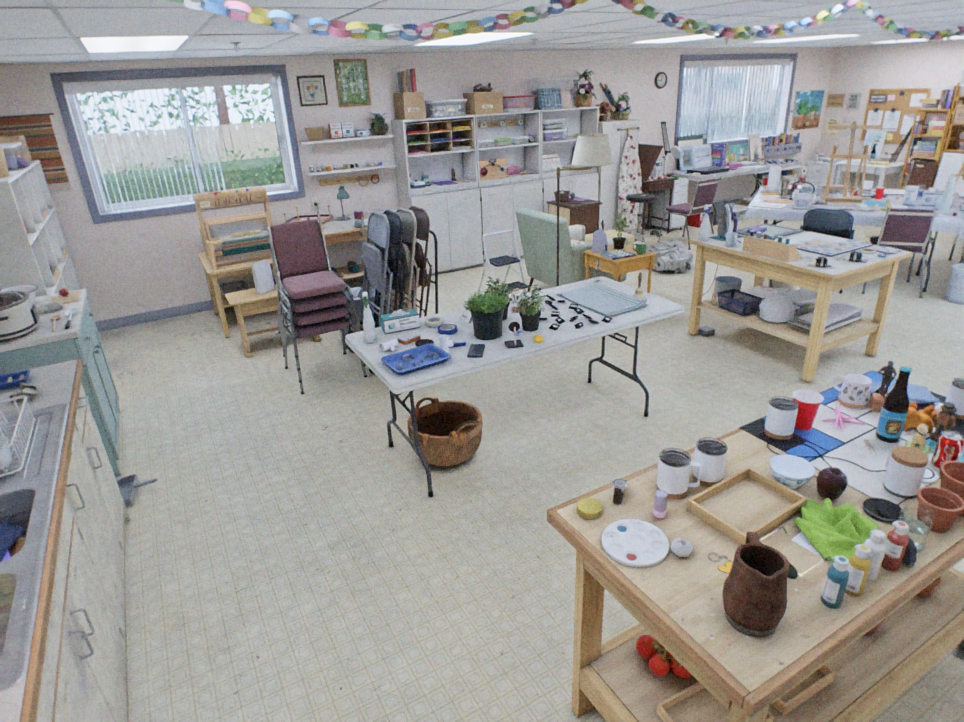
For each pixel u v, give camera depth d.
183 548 2.876
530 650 2.278
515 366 4.576
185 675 2.234
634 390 4.143
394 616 2.454
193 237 5.812
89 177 5.237
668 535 1.591
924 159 8.553
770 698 1.183
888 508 1.628
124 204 5.583
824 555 1.486
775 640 1.278
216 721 2.062
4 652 1.265
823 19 2.475
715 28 2.197
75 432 2.363
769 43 7.449
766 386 4.112
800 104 9.390
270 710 2.094
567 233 5.288
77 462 2.259
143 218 5.547
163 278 5.803
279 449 3.649
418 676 2.196
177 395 4.373
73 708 1.476
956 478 1.662
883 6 3.508
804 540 1.548
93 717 1.611
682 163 8.440
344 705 2.102
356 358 4.841
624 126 7.398
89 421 2.711
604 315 3.429
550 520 1.707
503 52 6.725
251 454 3.611
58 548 1.725
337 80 5.954
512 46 6.001
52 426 2.164
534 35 4.763
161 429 3.929
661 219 8.245
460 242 6.845
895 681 1.820
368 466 3.445
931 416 1.966
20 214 3.880
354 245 6.636
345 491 3.239
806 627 1.304
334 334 5.339
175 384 4.543
